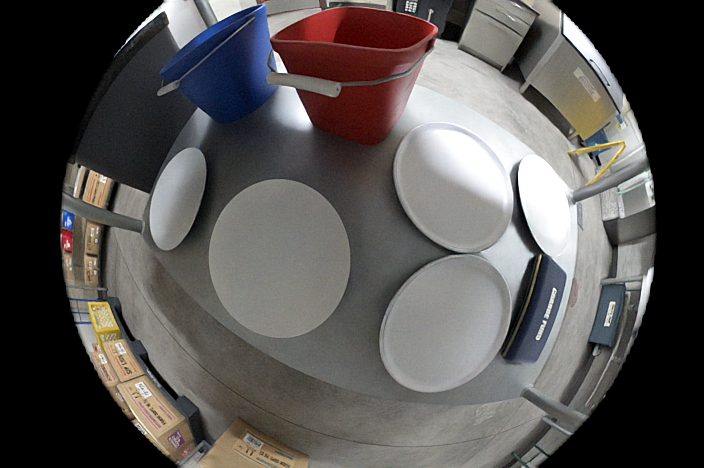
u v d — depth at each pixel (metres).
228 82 0.234
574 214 0.318
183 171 0.327
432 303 0.281
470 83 0.708
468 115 0.358
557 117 0.735
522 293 0.286
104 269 0.494
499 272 0.272
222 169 0.332
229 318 0.280
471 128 0.351
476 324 0.272
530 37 0.334
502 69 0.740
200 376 0.450
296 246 0.297
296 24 0.155
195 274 0.293
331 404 0.462
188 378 0.437
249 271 0.289
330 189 0.322
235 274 0.287
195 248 0.303
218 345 0.491
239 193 0.295
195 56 0.124
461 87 0.696
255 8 0.156
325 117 0.292
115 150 0.146
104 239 0.548
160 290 0.517
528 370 0.245
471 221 0.305
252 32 0.168
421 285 0.287
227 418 0.405
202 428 0.336
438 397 0.251
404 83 0.195
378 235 0.308
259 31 0.181
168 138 0.363
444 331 0.272
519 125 0.667
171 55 0.157
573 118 0.491
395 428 0.433
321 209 0.298
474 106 0.671
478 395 0.245
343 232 0.285
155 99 0.218
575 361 0.391
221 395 0.439
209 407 0.409
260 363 0.487
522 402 0.400
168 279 0.529
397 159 0.315
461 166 0.323
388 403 0.462
